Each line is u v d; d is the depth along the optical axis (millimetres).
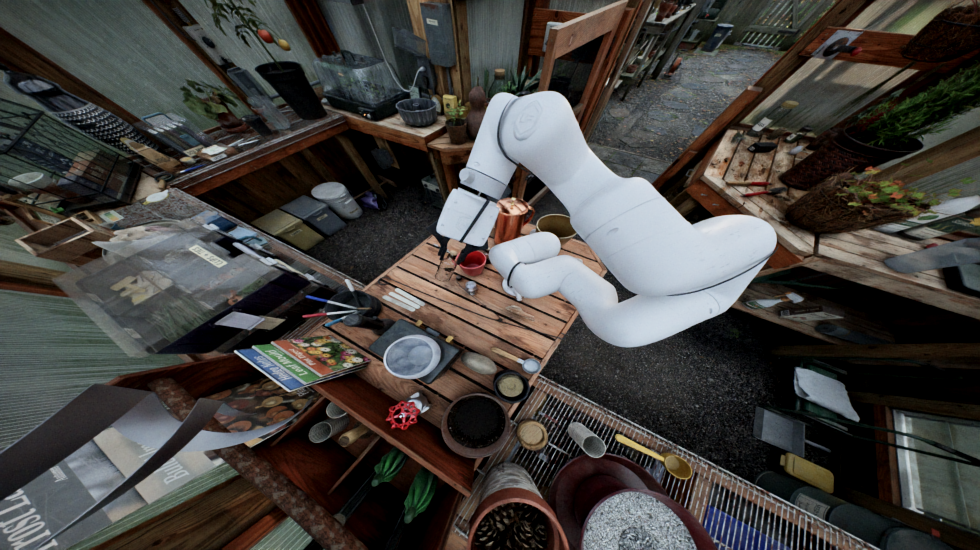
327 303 593
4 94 814
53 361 421
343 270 1662
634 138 2632
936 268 707
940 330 1116
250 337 545
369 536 336
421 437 432
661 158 2431
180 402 321
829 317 1089
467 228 344
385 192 2133
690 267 169
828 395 1091
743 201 948
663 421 1173
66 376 407
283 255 772
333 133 1351
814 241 850
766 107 1174
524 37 1330
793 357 1238
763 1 3945
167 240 557
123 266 485
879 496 917
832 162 862
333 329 631
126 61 944
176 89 1075
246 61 1182
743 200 951
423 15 924
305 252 1754
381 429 391
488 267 741
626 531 366
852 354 1020
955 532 760
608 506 368
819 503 861
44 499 249
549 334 623
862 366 1231
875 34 850
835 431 1054
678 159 1491
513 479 403
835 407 1038
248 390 457
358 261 1710
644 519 363
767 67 3868
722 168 1070
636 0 1036
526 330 629
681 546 346
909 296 793
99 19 856
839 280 1231
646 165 2351
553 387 560
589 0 1128
